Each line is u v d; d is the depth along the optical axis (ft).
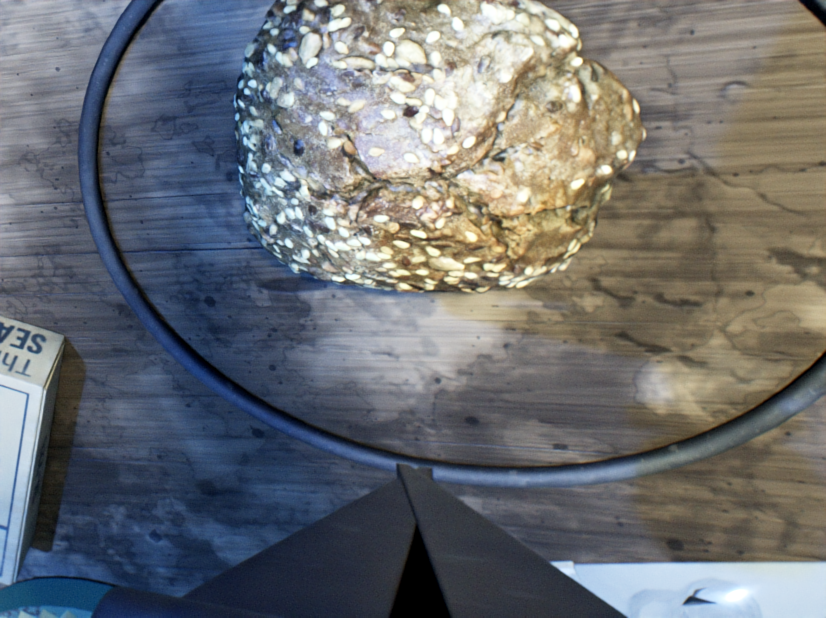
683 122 1.086
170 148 1.269
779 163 1.082
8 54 1.266
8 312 1.485
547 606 0.343
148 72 1.224
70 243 1.389
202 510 1.574
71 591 1.712
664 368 1.234
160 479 1.567
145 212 1.329
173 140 1.262
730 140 1.083
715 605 1.338
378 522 0.410
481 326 1.274
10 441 1.466
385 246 1.092
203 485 1.547
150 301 1.401
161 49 1.204
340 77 1.053
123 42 1.189
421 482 0.456
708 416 1.250
